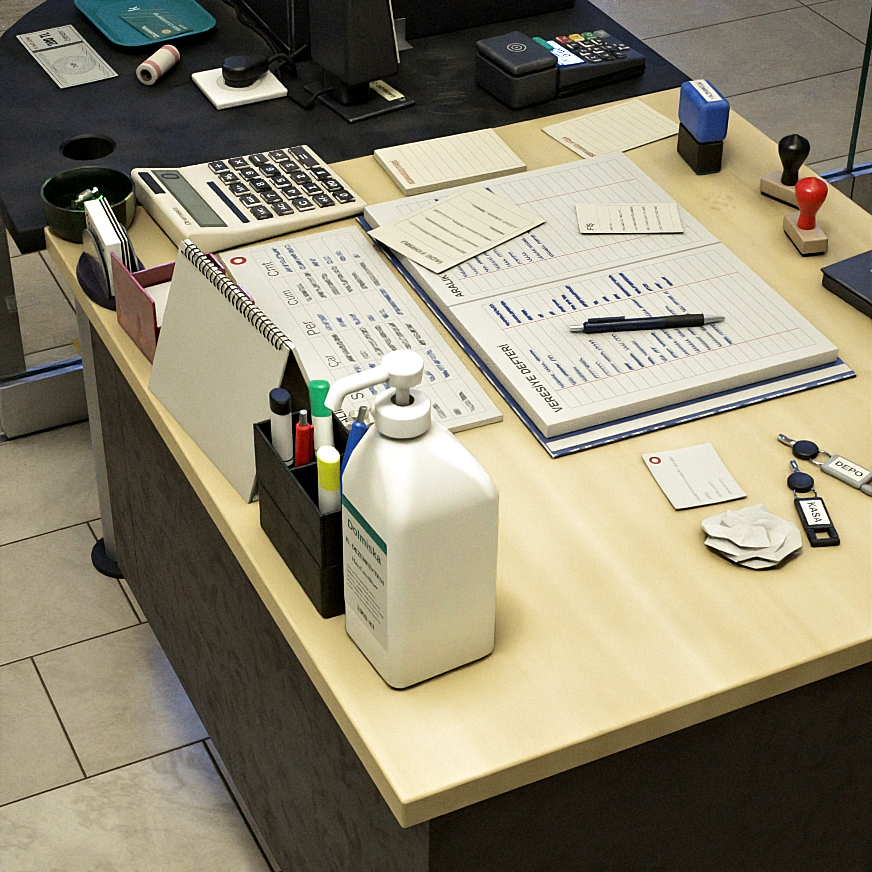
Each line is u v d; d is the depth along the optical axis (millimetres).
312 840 1762
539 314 1729
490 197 1897
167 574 2041
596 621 1424
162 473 1939
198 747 2349
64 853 2211
